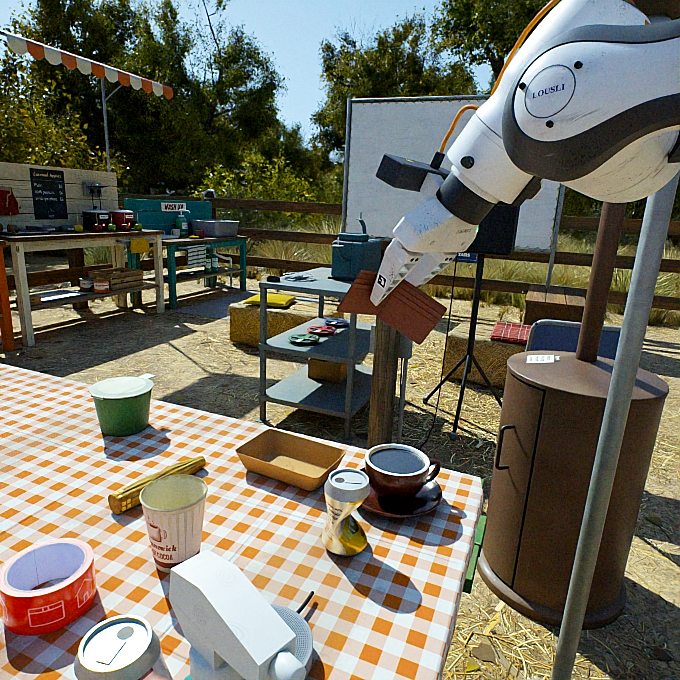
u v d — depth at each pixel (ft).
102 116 80.199
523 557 5.091
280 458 3.004
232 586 0.883
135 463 2.879
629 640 4.878
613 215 4.604
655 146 1.196
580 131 1.080
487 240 8.435
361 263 8.987
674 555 6.144
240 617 0.834
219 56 68.798
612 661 4.638
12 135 21.952
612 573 4.953
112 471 2.785
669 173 1.334
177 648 1.717
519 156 1.215
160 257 16.946
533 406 4.783
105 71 13.173
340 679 1.634
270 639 0.812
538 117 1.118
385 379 7.081
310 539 2.304
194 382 11.067
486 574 5.516
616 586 5.075
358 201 19.760
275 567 2.118
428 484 2.714
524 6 79.393
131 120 66.971
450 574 2.127
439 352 14.260
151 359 12.462
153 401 3.751
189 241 18.218
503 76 1.521
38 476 2.701
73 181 15.590
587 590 3.595
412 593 2.013
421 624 1.865
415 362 13.261
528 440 4.873
